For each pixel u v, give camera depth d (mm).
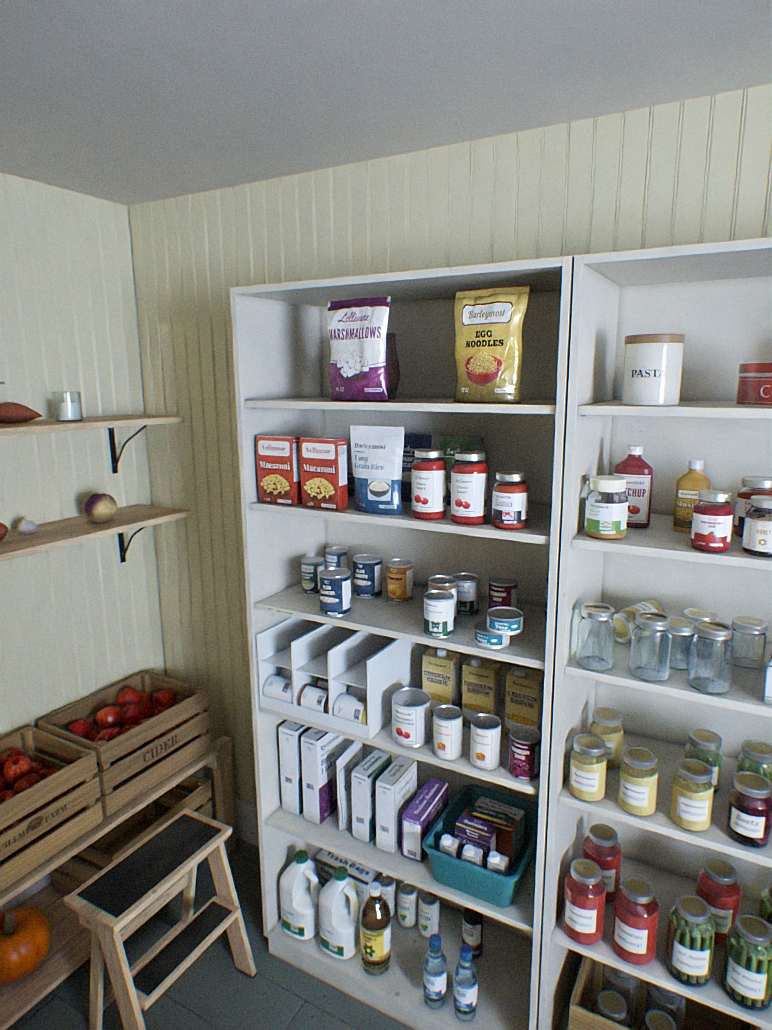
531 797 1963
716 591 1611
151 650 2649
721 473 1559
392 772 1888
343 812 1962
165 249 2316
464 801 1972
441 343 1846
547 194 1663
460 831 1772
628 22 1157
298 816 2028
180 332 2351
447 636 1614
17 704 2171
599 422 1535
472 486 1511
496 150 1704
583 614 1428
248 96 1451
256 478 1836
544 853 1551
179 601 2610
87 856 2150
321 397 2024
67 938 2081
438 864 1733
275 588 1956
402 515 1642
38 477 2163
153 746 2217
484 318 1440
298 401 1680
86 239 2233
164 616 2668
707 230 1507
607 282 1473
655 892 1721
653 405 1311
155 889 1767
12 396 2063
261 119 1580
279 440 1755
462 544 1926
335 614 1757
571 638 1487
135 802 2163
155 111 1529
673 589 1659
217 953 2128
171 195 2228
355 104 1496
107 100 1467
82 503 2313
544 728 1489
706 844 1369
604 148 1581
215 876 2041
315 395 2042
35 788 1843
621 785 1456
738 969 1394
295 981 2028
